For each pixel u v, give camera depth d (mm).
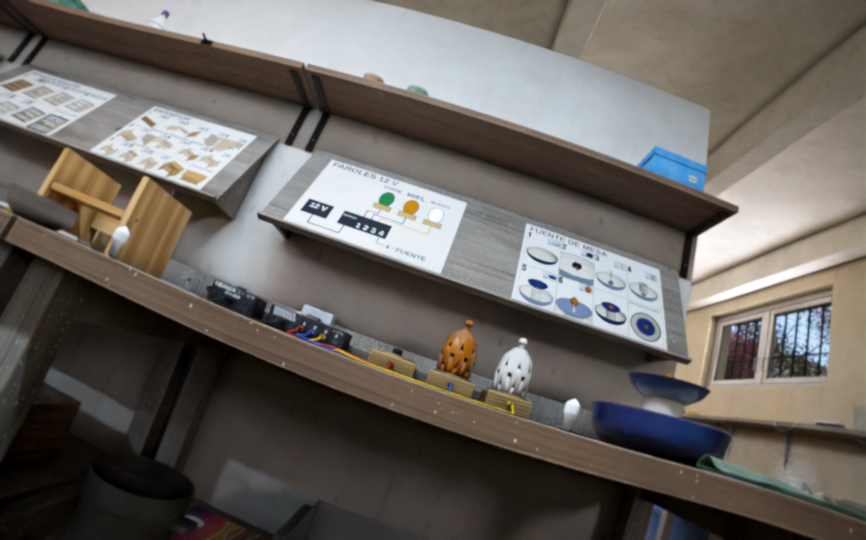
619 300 1117
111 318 675
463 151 1335
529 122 1394
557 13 1905
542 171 1284
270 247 1257
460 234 1182
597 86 1446
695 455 687
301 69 1198
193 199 1296
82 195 849
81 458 947
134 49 1363
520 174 1339
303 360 471
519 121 1394
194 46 1239
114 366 1143
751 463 2676
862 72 1364
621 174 1149
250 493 1061
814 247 2590
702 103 2053
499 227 1229
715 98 1987
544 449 449
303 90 1295
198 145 1253
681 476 439
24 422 801
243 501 1054
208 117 1361
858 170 2005
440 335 1196
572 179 1264
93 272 493
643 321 1081
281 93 1358
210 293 980
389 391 464
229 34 1487
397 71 1441
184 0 1541
